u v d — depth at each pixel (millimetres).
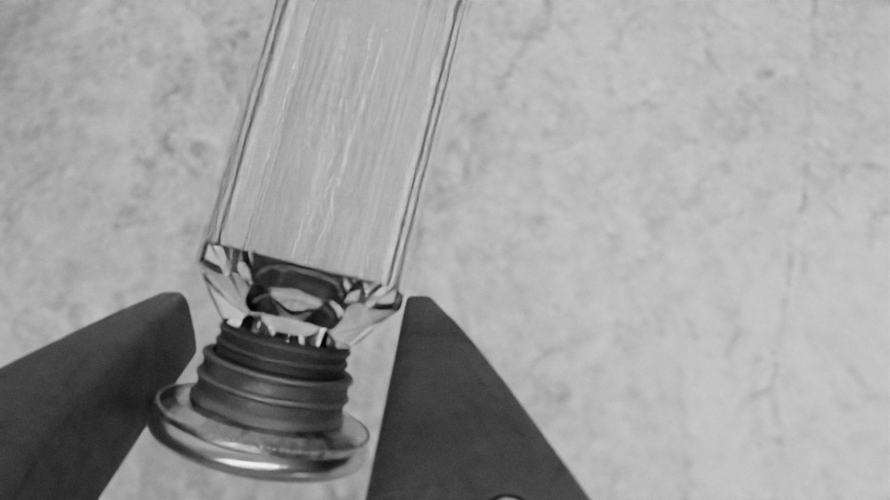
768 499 245
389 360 262
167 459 253
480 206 278
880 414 253
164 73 298
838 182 278
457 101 291
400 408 69
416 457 60
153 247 276
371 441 254
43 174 286
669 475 248
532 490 55
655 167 282
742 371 258
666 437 252
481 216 277
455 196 280
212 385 81
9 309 270
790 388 256
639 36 299
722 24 300
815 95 289
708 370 259
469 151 285
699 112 288
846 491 246
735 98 290
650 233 274
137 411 85
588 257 272
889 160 281
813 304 265
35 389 72
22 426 66
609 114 288
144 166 286
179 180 284
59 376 75
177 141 289
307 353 82
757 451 250
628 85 292
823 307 264
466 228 276
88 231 278
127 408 82
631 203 277
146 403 87
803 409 254
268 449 75
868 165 280
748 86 291
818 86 291
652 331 263
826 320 263
